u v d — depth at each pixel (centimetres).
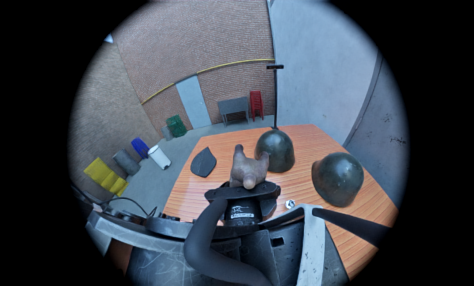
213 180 43.0
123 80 138.5
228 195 11.1
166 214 29.1
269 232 5.2
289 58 78.4
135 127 226.3
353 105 30.6
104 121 105.0
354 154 36.2
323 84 50.4
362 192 17.4
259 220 8.8
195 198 35.8
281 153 35.6
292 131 66.1
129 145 199.9
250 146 59.9
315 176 30.4
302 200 27.0
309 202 25.4
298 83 84.4
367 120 23.4
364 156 28.2
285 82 112.4
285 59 87.1
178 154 220.1
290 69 87.5
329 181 22.3
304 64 60.9
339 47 20.4
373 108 17.8
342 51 20.3
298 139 56.7
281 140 35.8
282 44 75.3
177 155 217.1
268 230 5.4
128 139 196.4
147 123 286.7
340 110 42.7
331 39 21.4
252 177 10.6
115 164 140.6
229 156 55.6
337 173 20.0
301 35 41.7
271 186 10.9
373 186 15.6
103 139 105.7
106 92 92.3
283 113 151.7
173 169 174.0
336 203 19.2
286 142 35.7
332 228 15.1
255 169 11.7
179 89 240.6
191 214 29.7
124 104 167.5
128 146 195.5
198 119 326.0
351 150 38.7
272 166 39.1
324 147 45.0
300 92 87.2
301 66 66.5
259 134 70.1
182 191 39.4
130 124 203.1
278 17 47.6
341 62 25.6
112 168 128.6
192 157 61.4
